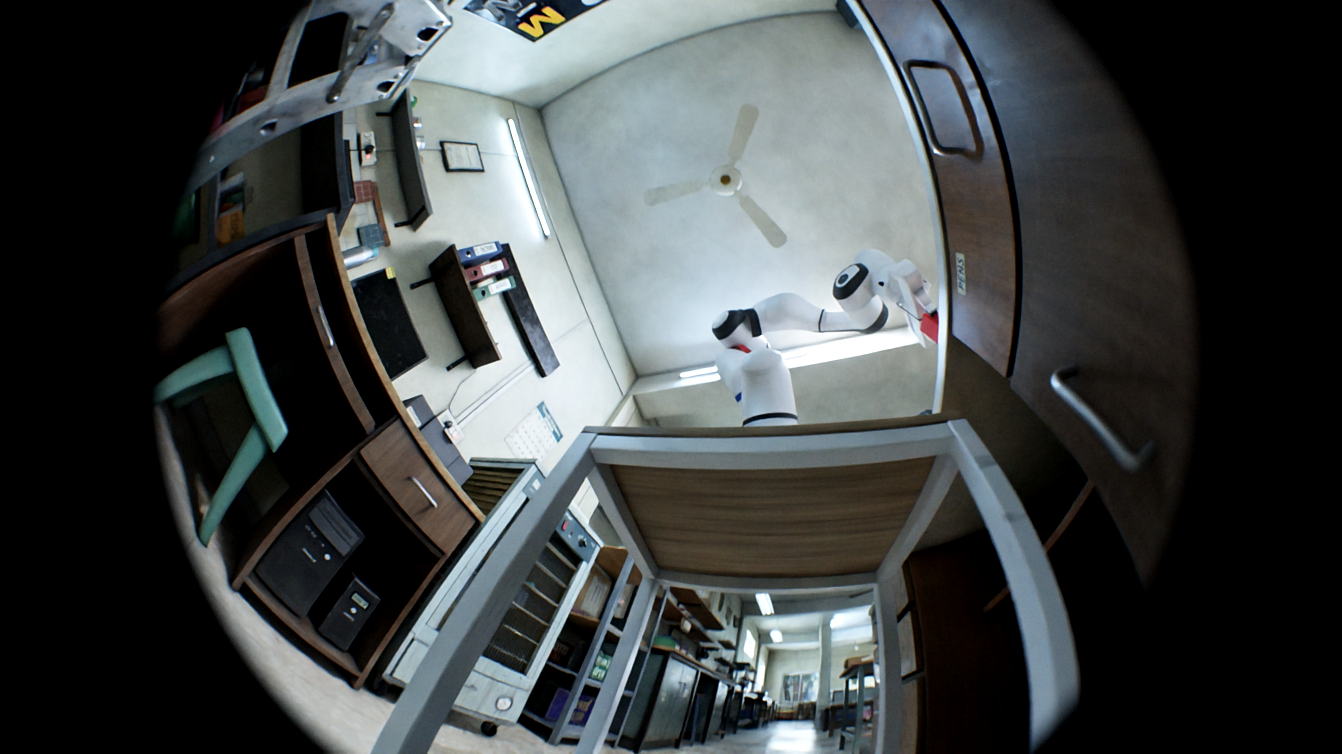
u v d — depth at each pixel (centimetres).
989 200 15.4
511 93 159.1
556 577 100.7
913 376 245.0
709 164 209.0
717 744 127.1
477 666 48.4
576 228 253.4
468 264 129.0
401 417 57.3
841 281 63.6
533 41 106.2
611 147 215.8
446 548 58.6
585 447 33.6
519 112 180.9
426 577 50.0
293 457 41.7
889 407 265.8
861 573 39.8
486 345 129.9
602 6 95.0
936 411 36.8
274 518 19.3
